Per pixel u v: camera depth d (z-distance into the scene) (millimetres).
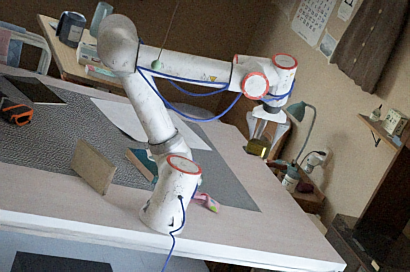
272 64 2216
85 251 3227
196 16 4532
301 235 2731
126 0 4341
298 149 4093
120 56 2048
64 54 3612
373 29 3560
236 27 4658
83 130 2732
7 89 2763
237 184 2897
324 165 3834
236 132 3426
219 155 3085
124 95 4679
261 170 3138
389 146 3208
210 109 4936
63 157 2477
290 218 2825
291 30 4330
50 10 4239
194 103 4871
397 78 3457
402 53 3453
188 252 2400
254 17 4658
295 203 2976
